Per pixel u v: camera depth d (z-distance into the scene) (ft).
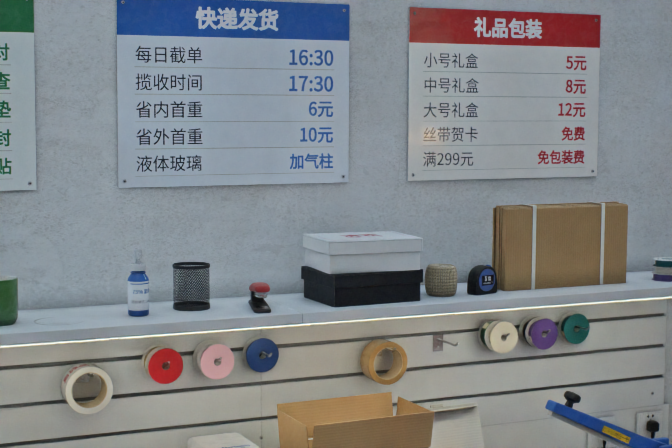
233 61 9.370
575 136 10.689
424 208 10.168
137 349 9.203
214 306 9.099
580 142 10.716
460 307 9.359
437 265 9.635
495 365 10.495
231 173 9.441
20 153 8.783
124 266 9.182
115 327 8.282
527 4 10.399
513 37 10.351
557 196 10.689
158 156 9.196
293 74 9.577
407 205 10.101
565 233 10.084
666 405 11.294
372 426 8.845
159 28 9.115
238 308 9.017
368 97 9.874
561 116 10.613
